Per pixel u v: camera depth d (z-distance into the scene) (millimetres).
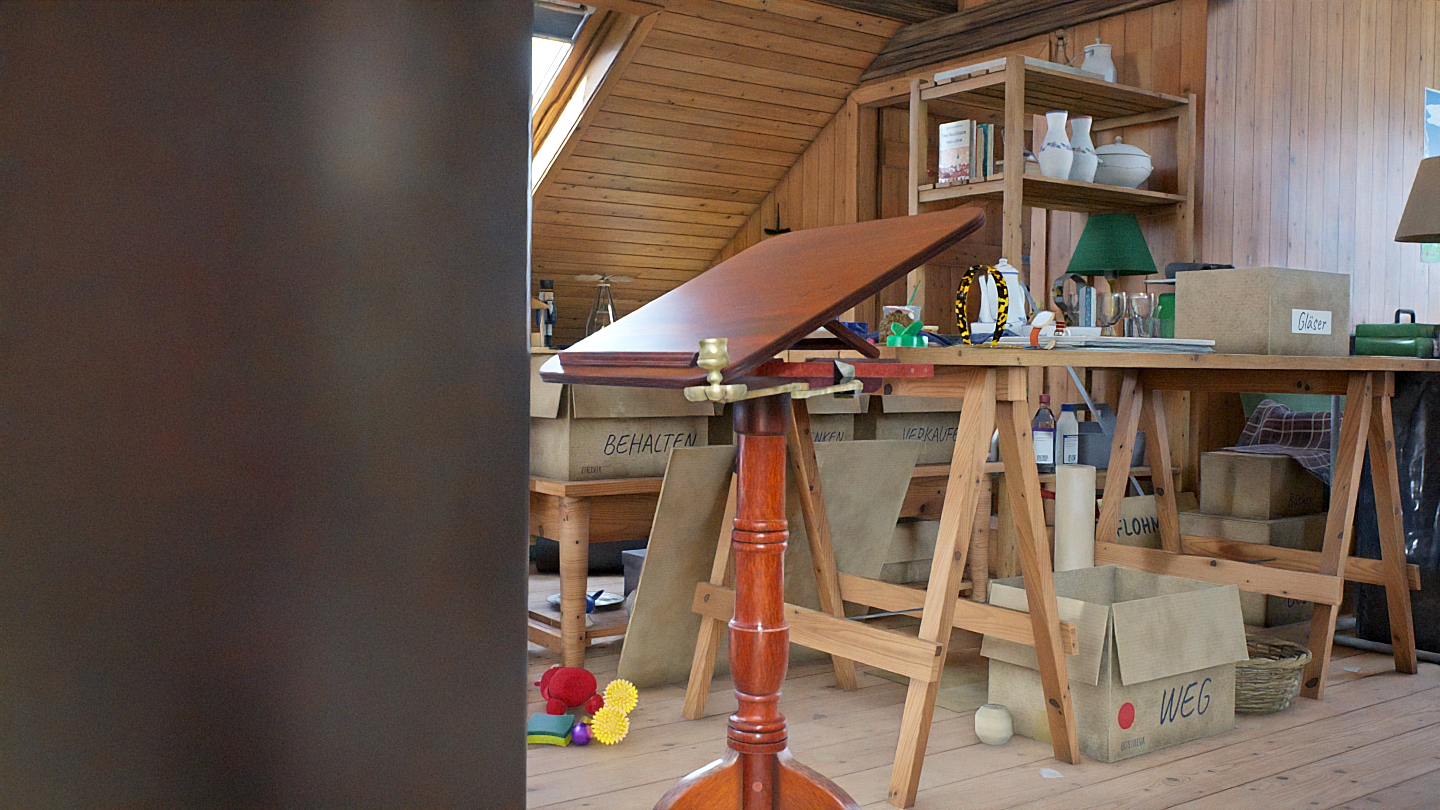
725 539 2647
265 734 889
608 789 2165
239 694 872
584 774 2242
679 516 2681
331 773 934
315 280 912
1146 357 2312
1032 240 4814
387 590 971
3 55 745
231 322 861
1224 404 4337
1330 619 2831
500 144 1059
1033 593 2288
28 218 758
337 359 929
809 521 2780
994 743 2444
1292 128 4532
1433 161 4451
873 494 2988
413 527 990
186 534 839
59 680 778
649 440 3085
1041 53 4775
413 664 994
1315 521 3711
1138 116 4346
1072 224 4680
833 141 5784
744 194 6118
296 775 910
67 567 780
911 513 3550
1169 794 2176
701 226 6251
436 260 1003
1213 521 3718
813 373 1442
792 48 5268
